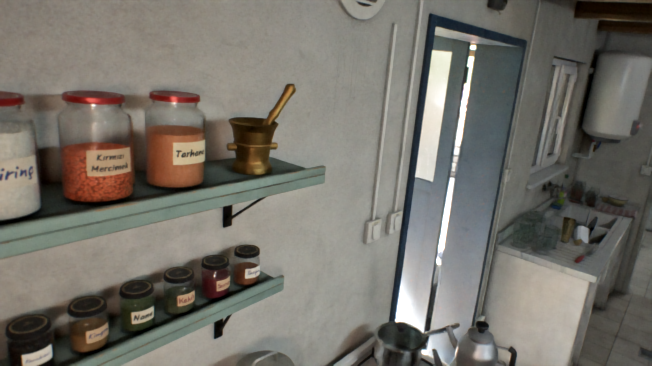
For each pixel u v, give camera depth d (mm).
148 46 871
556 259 2816
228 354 1243
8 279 775
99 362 806
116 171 717
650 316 4064
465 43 2679
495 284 3004
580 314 2717
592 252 2938
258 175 974
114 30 816
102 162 699
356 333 1782
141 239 955
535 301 2865
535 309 2873
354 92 1412
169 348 1079
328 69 1292
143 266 974
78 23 768
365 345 1729
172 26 900
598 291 4067
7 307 784
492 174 2705
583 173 4485
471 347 1407
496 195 2714
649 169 4139
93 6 780
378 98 1523
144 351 875
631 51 3768
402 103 1651
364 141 1517
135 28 844
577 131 4171
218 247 1126
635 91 3764
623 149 4252
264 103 1134
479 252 2833
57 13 741
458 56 2716
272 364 1157
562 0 2878
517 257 2889
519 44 2423
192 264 1075
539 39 2701
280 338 1408
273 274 1312
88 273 883
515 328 2971
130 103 870
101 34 801
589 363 3292
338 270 1576
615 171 4319
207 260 1044
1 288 770
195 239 1065
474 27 1945
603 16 3064
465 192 2824
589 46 3755
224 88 1030
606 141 3972
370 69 1449
